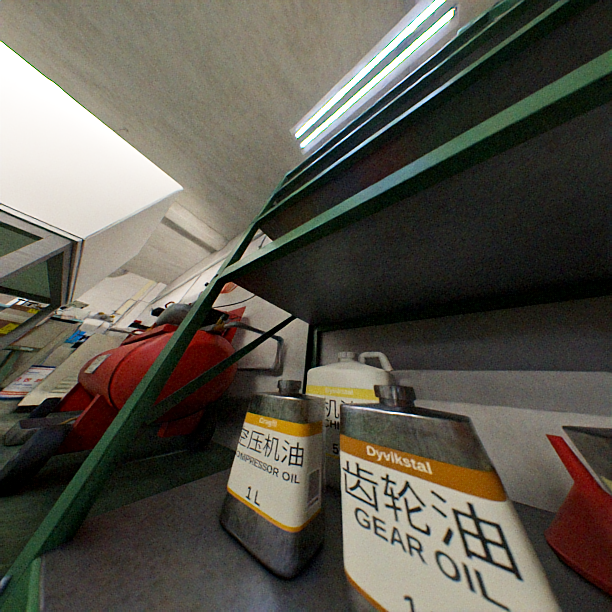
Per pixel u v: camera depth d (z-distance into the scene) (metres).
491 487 0.093
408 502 0.106
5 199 0.514
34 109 0.629
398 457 0.120
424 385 0.382
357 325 0.545
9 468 0.297
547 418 0.272
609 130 0.143
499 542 0.082
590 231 0.227
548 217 0.213
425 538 0.095
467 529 0.089
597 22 0.229
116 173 0.779
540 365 0.308
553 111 0.118
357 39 1.440
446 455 0.107
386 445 0.128
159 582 0.118
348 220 0.204
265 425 0.202
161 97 1.812
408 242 0.263
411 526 0.100
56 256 0.646
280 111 1.850
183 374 0.448
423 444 0.116
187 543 0.147
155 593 0.112
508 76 0.272
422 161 0.165
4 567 0.190
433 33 1.088
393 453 0.122
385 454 0.125
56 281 0.833
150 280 5.313
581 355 0.290
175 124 2.000
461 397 0.339
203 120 1.953
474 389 0.336
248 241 0.464
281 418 0.197
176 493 0.208
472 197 0.197
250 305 1.135
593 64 0.114
